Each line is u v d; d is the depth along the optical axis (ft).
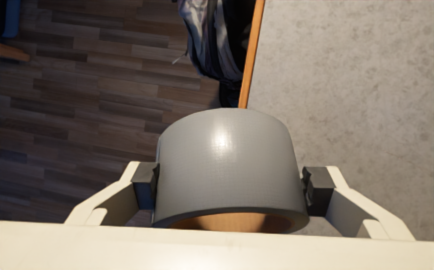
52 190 4.615
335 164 0.716
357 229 0.326
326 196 0.356
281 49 0.712
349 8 0.676
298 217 0.374
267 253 0.235
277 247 0.240
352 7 0.674
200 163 0.358
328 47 0.692
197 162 0.360
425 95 0.666
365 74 0.684
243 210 0.333
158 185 0.403
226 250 0.239
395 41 0.666
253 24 0.719
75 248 0.246
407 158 0.686
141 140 4.256
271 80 0.723
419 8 0.650
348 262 0.225
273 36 0.712
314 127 0.716
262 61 0.723
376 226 0.286
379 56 0.675
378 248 0.237
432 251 0.233
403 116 0.678
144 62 4.128
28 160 4.639
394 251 0.233
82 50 4.281
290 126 0.726
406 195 0.694
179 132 0.406
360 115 0.695
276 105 0.727
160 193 0.387
